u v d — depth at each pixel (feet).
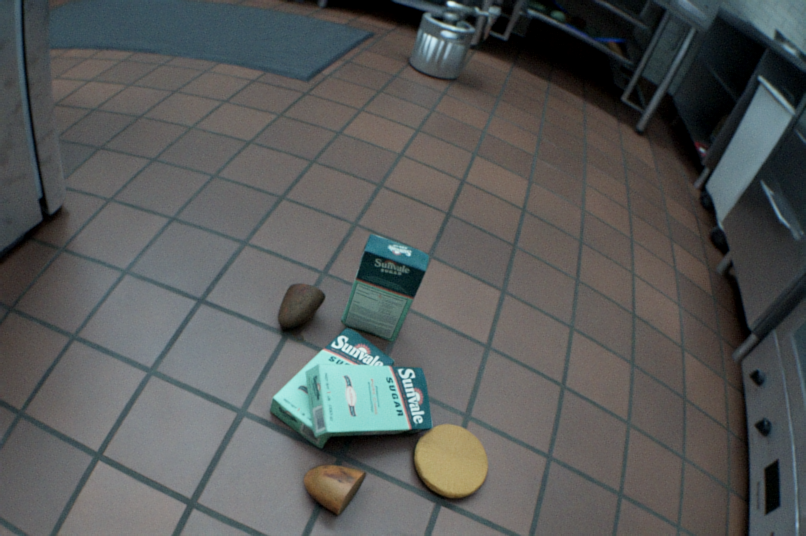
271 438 2.650
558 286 3.455
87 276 2.879
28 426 2.466
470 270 3.344
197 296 2.923
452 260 3.353
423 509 2.626
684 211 4.557
